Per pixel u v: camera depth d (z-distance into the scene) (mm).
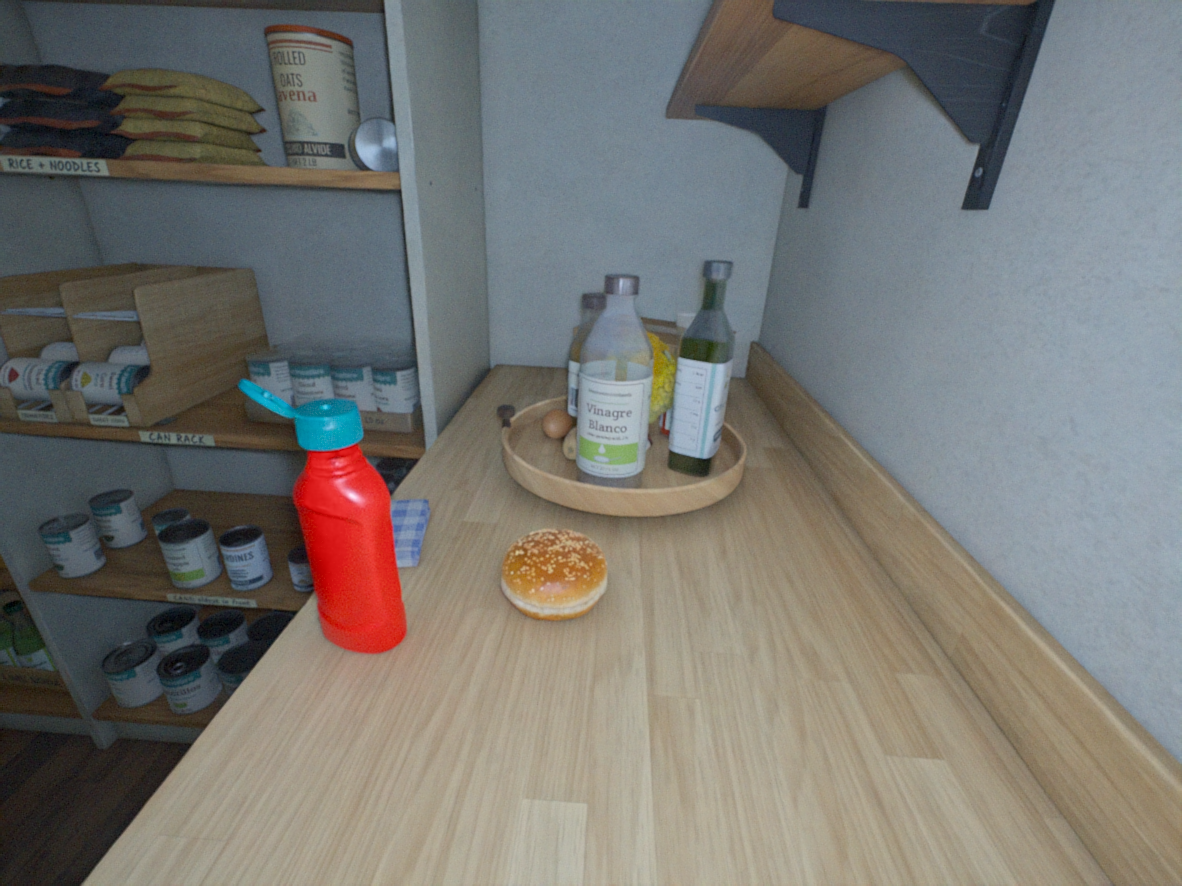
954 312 511
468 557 567
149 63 1040
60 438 1128
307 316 1229
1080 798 331
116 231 1174
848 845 323
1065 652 361
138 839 310
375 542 402
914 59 436
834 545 616
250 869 298
